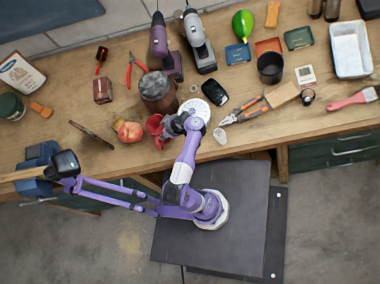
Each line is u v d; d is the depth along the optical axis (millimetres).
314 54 1330
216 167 1412
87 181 1178
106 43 1596
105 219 2272
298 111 1273
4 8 1344
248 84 1357
